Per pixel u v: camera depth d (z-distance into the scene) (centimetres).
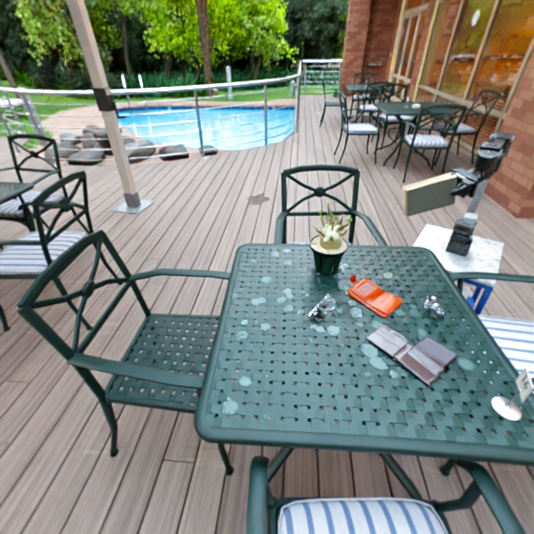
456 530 118.3
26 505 127.2
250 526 67.0
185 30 1148.4
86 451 142.2
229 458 138.7
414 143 386.0
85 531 119.8
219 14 1093.4
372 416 79.2
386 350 94.4
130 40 1317.6
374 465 135.2
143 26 1381.1
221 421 78.8
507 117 337.7
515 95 328.1
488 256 157.3
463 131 433.5
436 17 675.6
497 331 134.1
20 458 141.2
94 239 123.3
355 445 73.7
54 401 162.5
